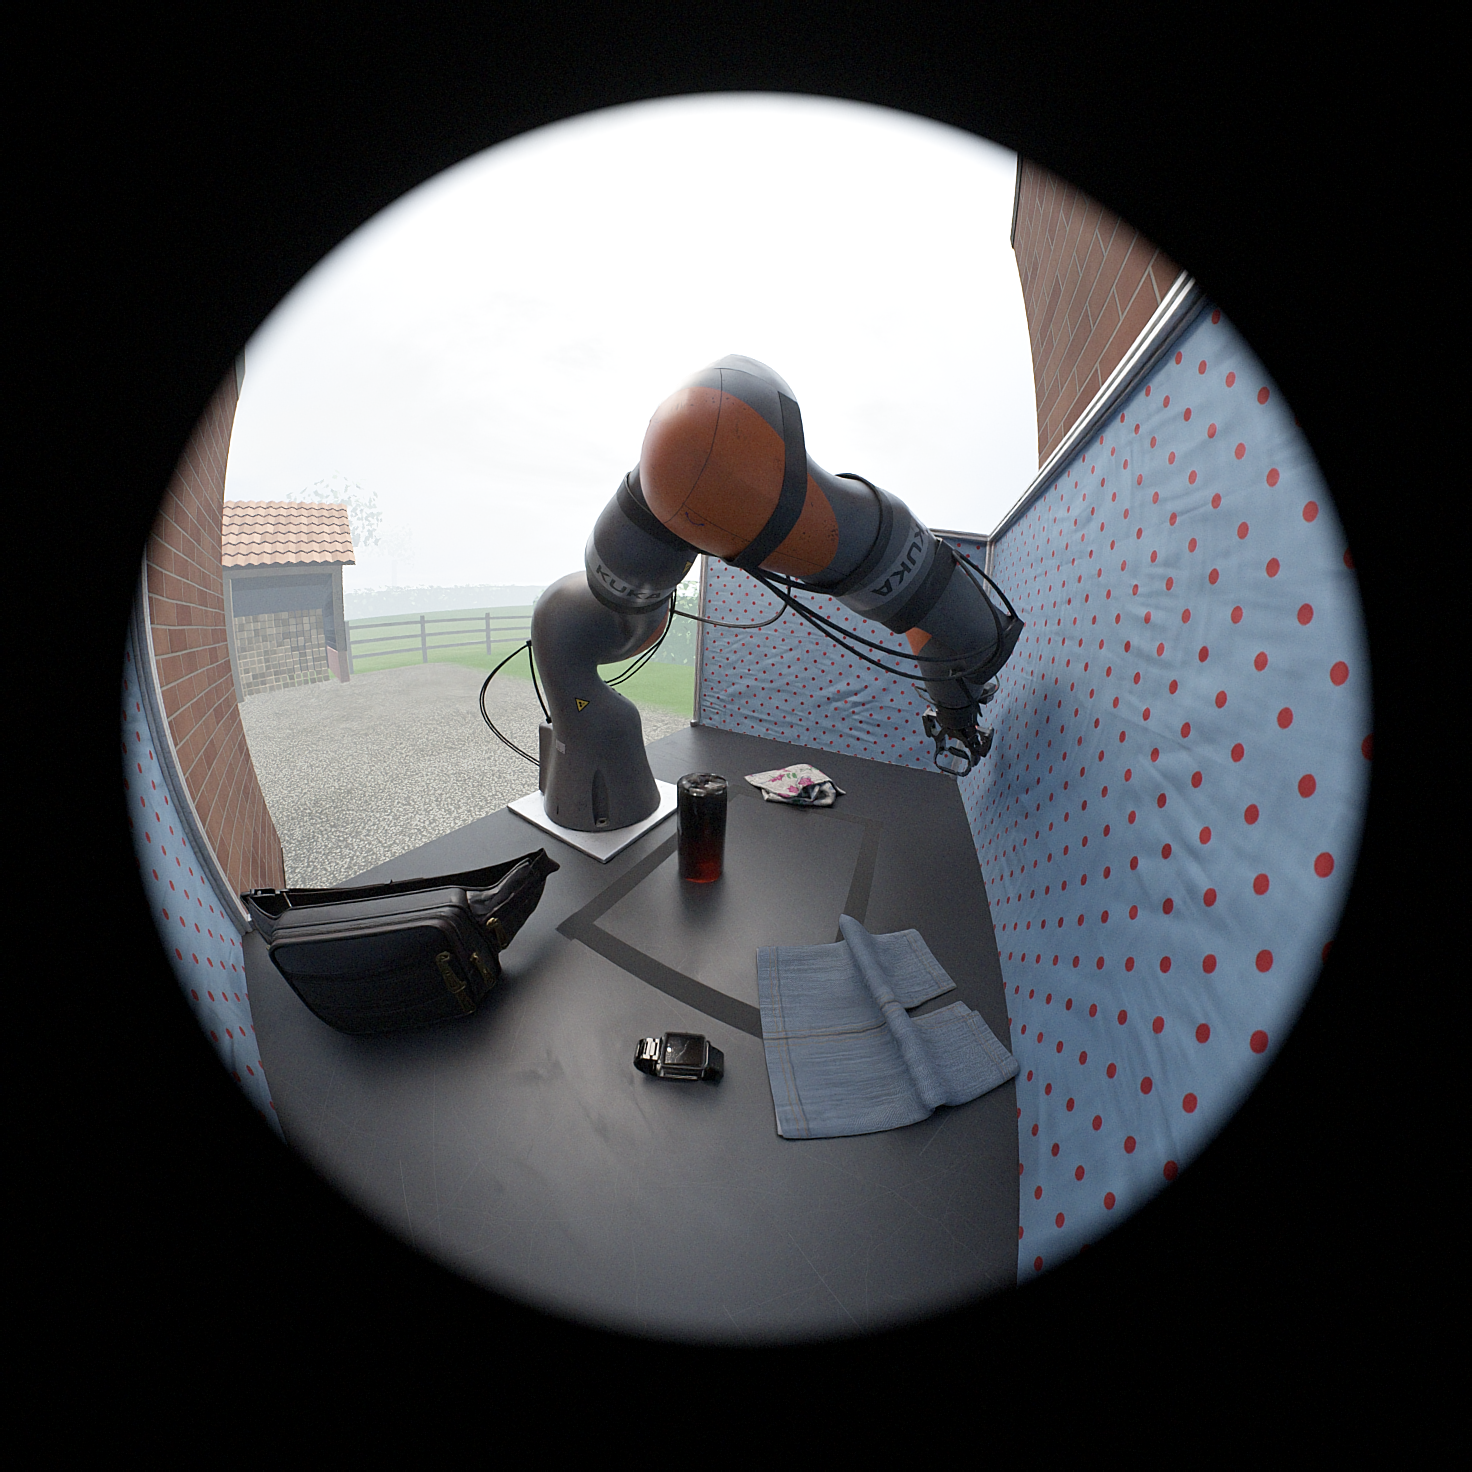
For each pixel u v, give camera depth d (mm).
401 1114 132
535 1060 225
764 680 1157
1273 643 80
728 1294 73
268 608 4599
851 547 296
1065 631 371
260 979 156
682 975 352
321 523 4254
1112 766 240
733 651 1179
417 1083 163
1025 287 501
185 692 350
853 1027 292
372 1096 132
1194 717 144
